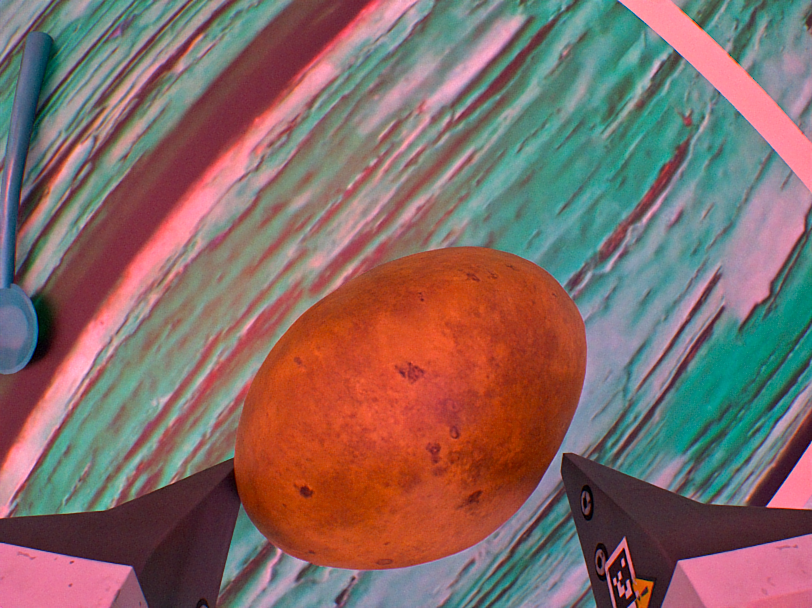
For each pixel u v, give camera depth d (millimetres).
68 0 164
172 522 88
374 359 99
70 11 164
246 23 165
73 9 164
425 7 166
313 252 166
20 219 164
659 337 168
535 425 105
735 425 169
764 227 169
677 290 168
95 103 164
